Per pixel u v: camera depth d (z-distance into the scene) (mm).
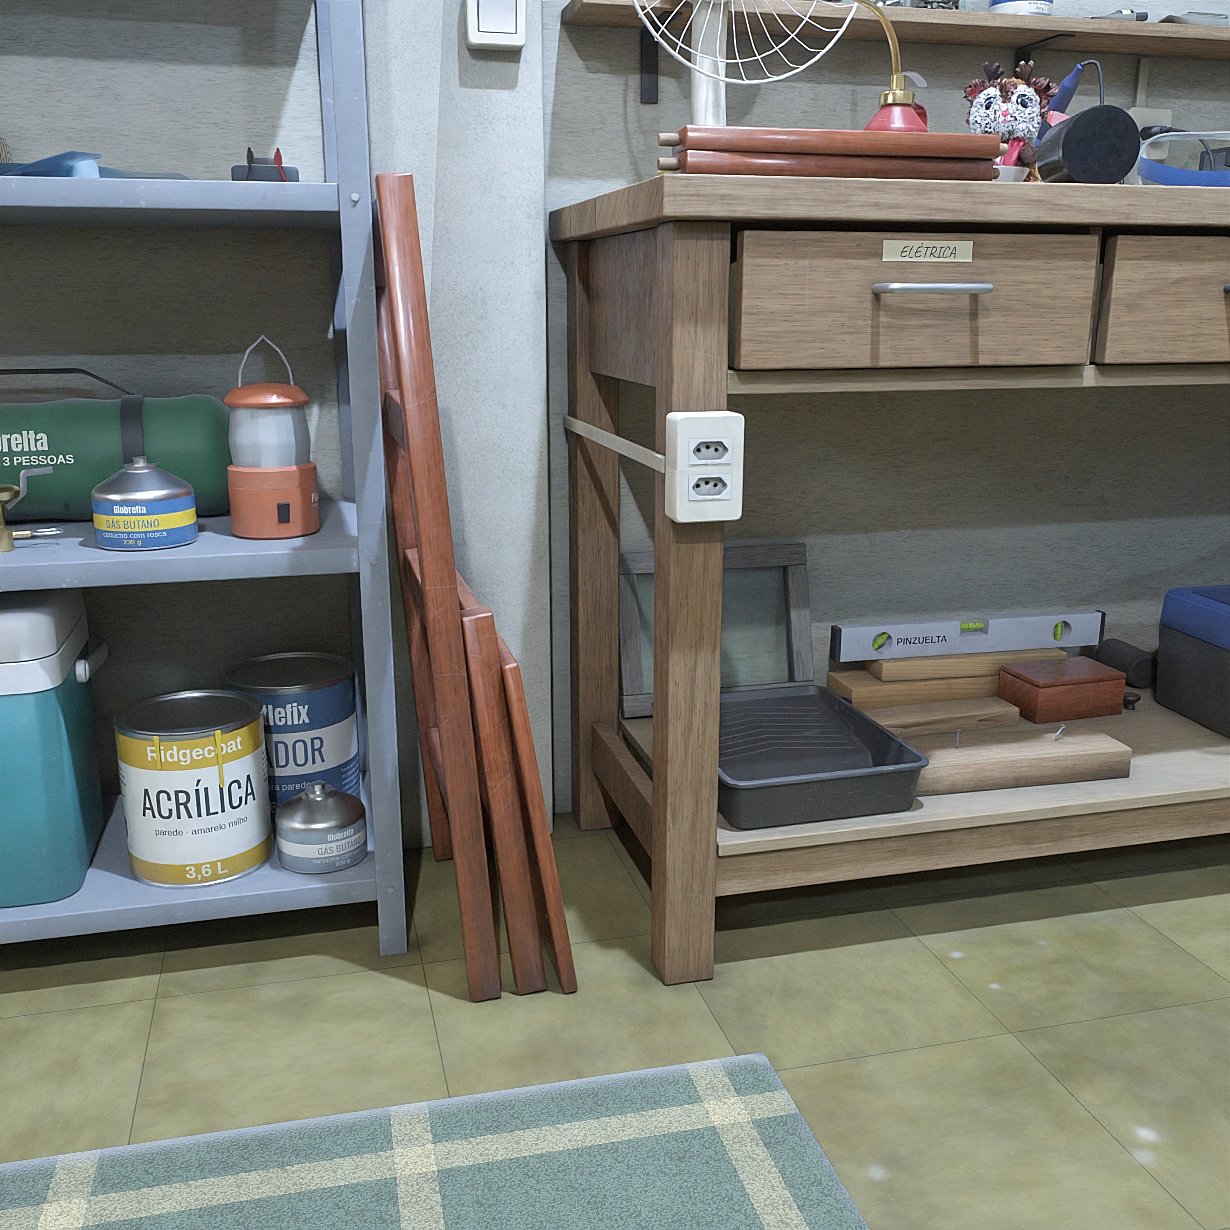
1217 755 1642
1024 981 1414
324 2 1517
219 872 1430
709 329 1224
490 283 1583
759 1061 1260
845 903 1596
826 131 1181
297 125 1549
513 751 1348
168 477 1349
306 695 1549
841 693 1837
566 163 1642
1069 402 1920
